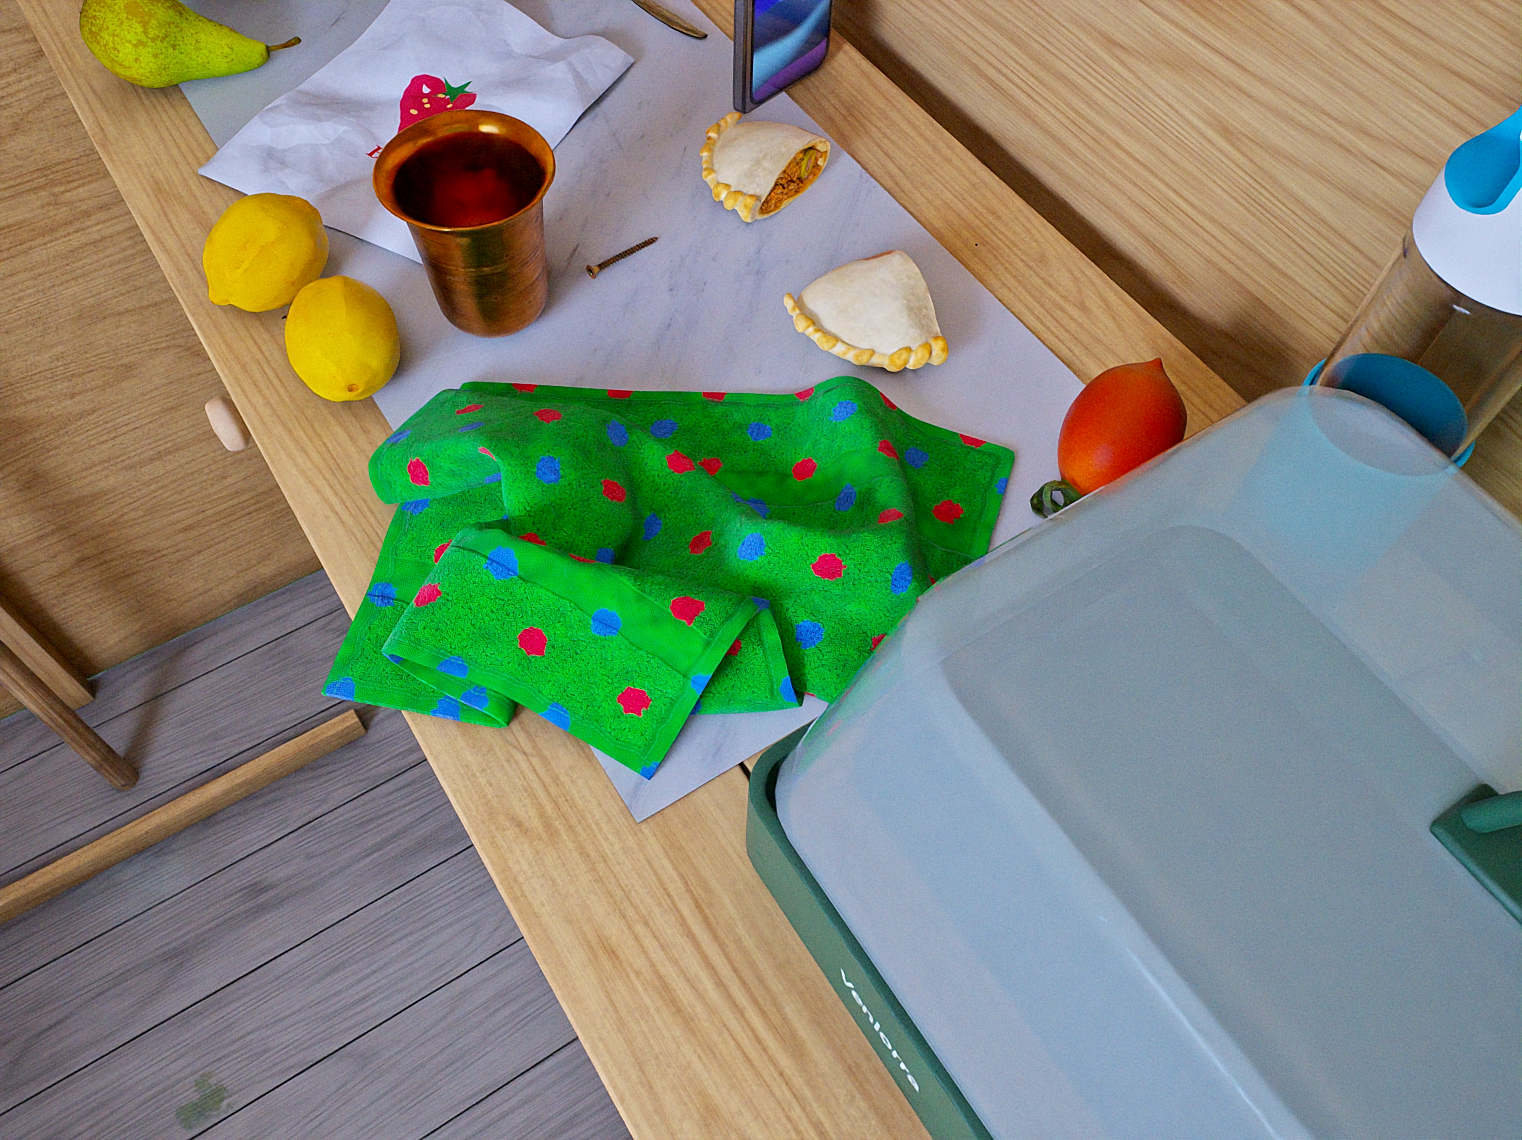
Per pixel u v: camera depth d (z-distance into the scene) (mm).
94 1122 1185
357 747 1410
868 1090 434
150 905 1302
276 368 609
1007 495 579
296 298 571
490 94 714
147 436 1229
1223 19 570
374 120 704
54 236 1019
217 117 710
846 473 557
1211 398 619
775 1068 437
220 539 1397
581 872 473
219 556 1417
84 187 1002
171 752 1398
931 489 574
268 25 760
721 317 636
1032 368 624
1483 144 385
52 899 1302
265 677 1455
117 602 1379
